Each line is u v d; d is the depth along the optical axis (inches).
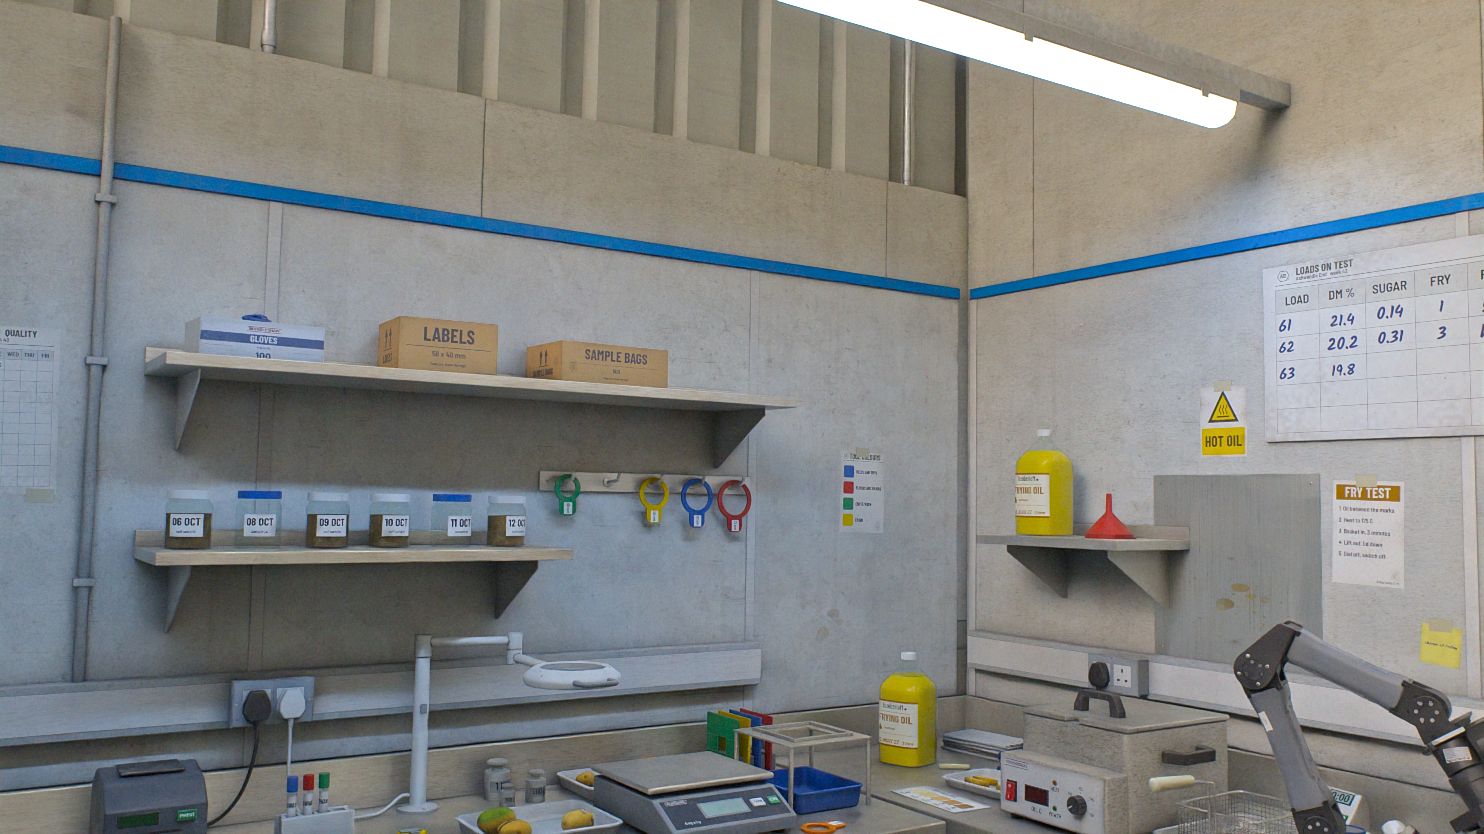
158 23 94.22
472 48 109.60
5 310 85.38
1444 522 92.55
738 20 124.63
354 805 95.59
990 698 130.56
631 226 113.75
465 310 104.10
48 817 84.13
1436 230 94.26
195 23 95.71
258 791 91.74
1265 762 102.27
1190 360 112.10
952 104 140.76
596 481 109.86
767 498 120.41
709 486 115.16
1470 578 90.67
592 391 99.26
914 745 114.07
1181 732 93.44
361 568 98.10
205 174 93.33
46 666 85.64
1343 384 99.44
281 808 92.58
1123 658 112.59
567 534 108.28
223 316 93.31
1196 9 113.95
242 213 94.47
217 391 92.79
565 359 100.26
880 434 128.87
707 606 115.93
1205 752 92.20
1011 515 129.52
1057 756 95.40
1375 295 97.64
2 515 84.65
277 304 95.47
